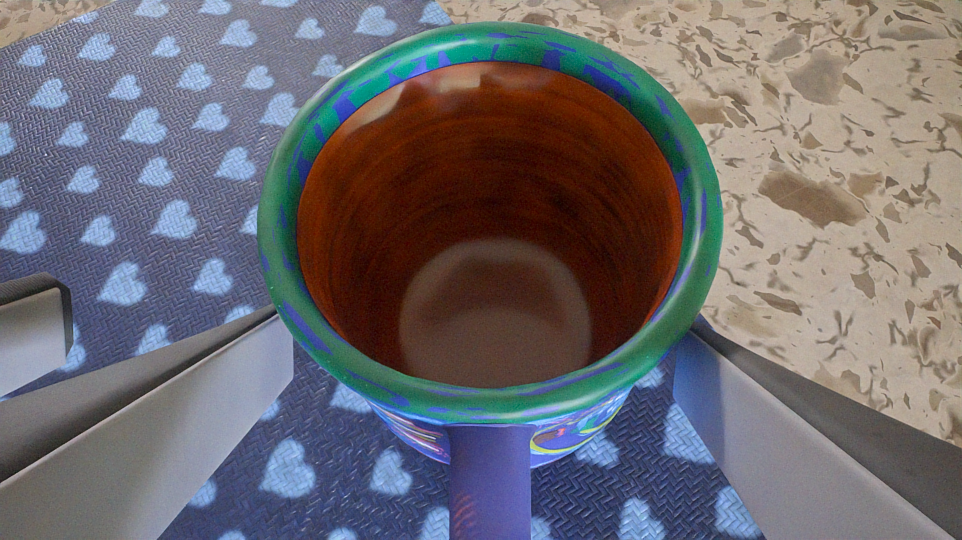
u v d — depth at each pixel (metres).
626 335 0.158
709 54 0.246
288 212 0.117
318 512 0.174
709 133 0.229
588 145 0.148
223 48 0.257
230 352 0.096
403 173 0.161
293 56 0.253
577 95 0.138
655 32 0.252
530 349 0.184
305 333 0.103
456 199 0.183
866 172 0.218
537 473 0.176
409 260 0.192
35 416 0.064
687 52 0.247
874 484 0.060
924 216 0.210
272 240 0.112
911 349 0.189
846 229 0.209
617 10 0.259
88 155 0.234
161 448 0.077
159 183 0.227
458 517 0.093
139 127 0.240
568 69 0.134
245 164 0.229
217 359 0.092
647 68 0.244
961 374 0.185
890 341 0.191
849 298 0.198
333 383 0.191
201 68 0.252
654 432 0.180
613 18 0.257
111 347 0.199
